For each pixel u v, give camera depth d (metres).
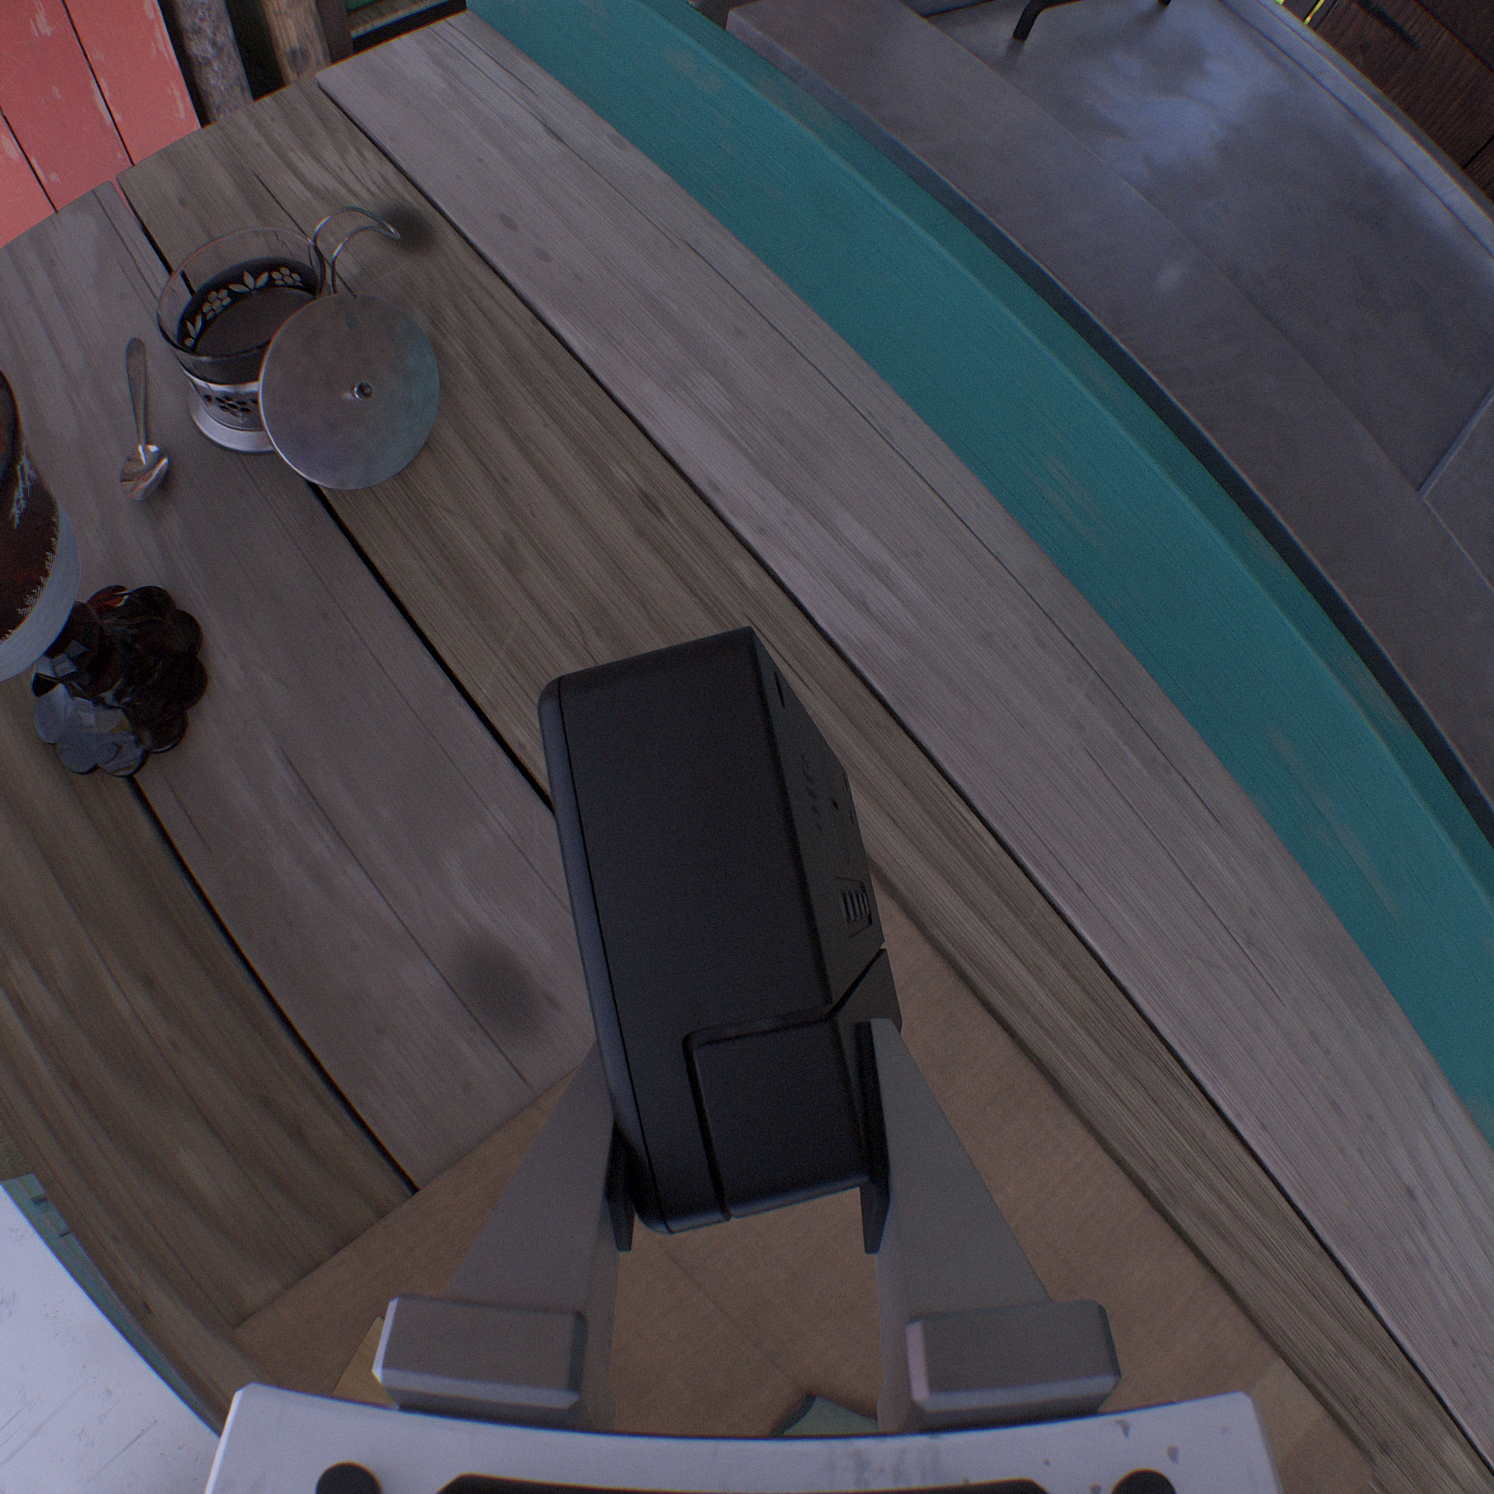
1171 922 0.369
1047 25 0.618
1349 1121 0.357
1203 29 0.671
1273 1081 0.357
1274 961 0.372
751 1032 0.117
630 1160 0.116
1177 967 0.364
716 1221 0.114
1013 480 0.392
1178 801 0.385
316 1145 0.294
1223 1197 0.340
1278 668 0.331
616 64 0.401
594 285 0.411
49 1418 0.327
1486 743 0.455
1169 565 0.348
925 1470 0.068
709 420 0.399
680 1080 0.116
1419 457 0.545
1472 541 0.501
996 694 0.384
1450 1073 0.365
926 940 0.347
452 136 0.427
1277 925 0.377
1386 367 0.566
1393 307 0.592
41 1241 0.357
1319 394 0.504
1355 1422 0.316
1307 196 0.613
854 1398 0.294
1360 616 0.460
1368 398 0.551
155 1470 0.332
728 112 0.369
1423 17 1.273
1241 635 0.337
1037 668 0.391
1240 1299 0.328
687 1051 0.118
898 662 0.381
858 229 0.362
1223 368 0.493
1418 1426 0.318
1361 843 0.343
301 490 0.361
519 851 0.336
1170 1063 0.353
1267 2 0.678
